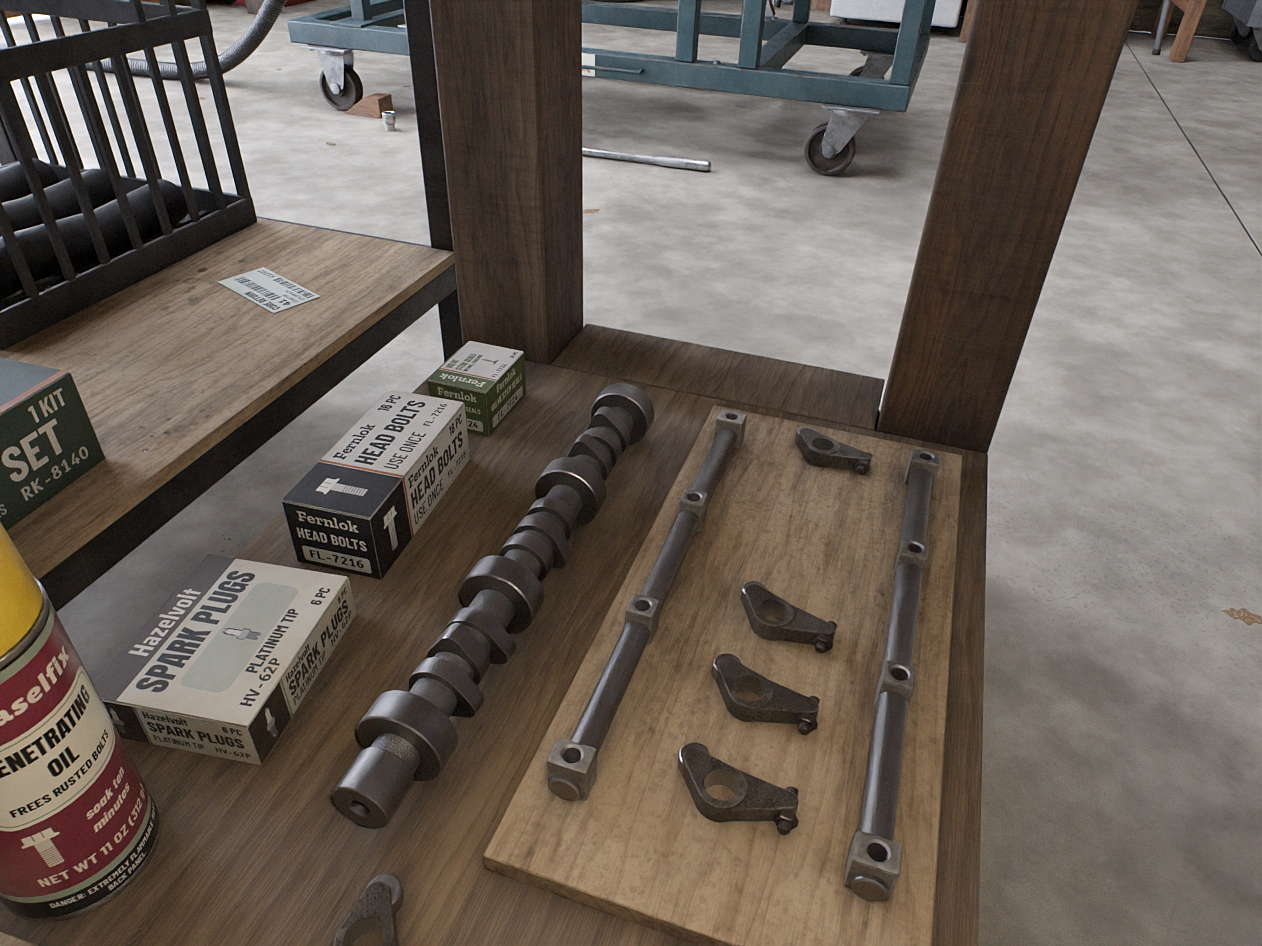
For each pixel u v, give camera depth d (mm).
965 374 668
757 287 1417
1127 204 1813
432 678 450
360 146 1961
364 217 1610
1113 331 1330
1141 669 781
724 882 391
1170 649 802
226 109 910
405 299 866
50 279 851
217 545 874
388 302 838
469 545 587
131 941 374
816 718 462
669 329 1287
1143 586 870
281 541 584
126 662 457
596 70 1921
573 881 390
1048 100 549
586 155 1962
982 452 700
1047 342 1293
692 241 1568
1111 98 2587
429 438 597
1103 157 2085
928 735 460
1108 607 844
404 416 619
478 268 757
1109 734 723
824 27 2281
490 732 466
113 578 831
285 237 956
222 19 3127
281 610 490
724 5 3764
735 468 648
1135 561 900
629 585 544
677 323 1304
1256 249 1629
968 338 651
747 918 379
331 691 485
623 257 1499
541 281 744
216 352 746
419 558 575
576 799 423
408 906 390
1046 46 533
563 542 554
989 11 533
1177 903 608
